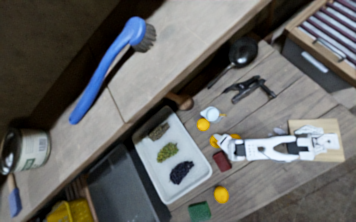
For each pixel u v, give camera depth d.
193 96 0.717
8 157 0.271
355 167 0.975
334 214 0.982
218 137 0.495
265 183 0.539
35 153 0.270
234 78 0.648
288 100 0.550
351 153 0.453
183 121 0.718
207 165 0.632
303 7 0.747
